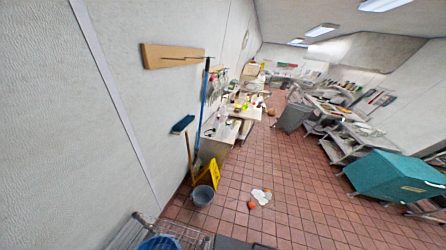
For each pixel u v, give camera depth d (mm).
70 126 345
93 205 513
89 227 535
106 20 333
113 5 335
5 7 206
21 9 220
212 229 1399
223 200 1680
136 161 664
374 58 2461
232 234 1384
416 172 1512
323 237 1467
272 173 2171
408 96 2130
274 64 7554
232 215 1542
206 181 1884
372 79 2906
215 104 1903
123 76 431
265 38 5454
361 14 1598
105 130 443
